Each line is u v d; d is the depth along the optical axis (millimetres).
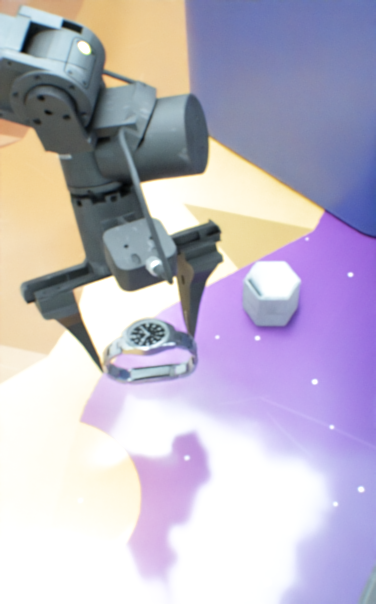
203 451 1039
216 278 1168
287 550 979
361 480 1022
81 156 884
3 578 963
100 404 1071
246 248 1193
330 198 1202
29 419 1060
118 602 950
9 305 1145
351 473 1026
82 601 950
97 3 1449
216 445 1043
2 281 1164
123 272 843
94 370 1095
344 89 1079
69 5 1446
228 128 1255
